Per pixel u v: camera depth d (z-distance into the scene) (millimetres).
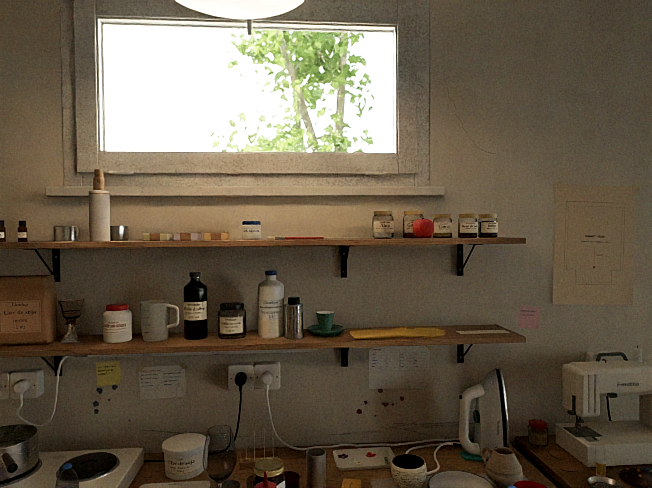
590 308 1696
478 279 1660
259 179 1590
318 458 1299
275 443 1611
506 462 1269
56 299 1451
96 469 1304
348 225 1618
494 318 1667
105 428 1563
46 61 1525
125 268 1558
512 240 1444
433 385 1653
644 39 1693
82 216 1544
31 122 1525
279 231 1598
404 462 1325
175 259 1571
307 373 1616
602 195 1691
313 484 1301
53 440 1550
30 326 1390
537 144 1668
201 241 1366
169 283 1571
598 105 1684
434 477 1290
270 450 1521
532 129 1665
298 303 1457
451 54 1636
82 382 1554
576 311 1692
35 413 1544
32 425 1395
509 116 1658
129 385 1567
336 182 1612
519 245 1670
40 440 1547
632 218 1702
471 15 1639
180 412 1582
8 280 1381
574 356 1695
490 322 1666
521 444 1615
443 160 1641
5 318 1380
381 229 1514
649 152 1703
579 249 1688
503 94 1654
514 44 1654
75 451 1438
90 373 1556
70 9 1529
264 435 1607
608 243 1696
